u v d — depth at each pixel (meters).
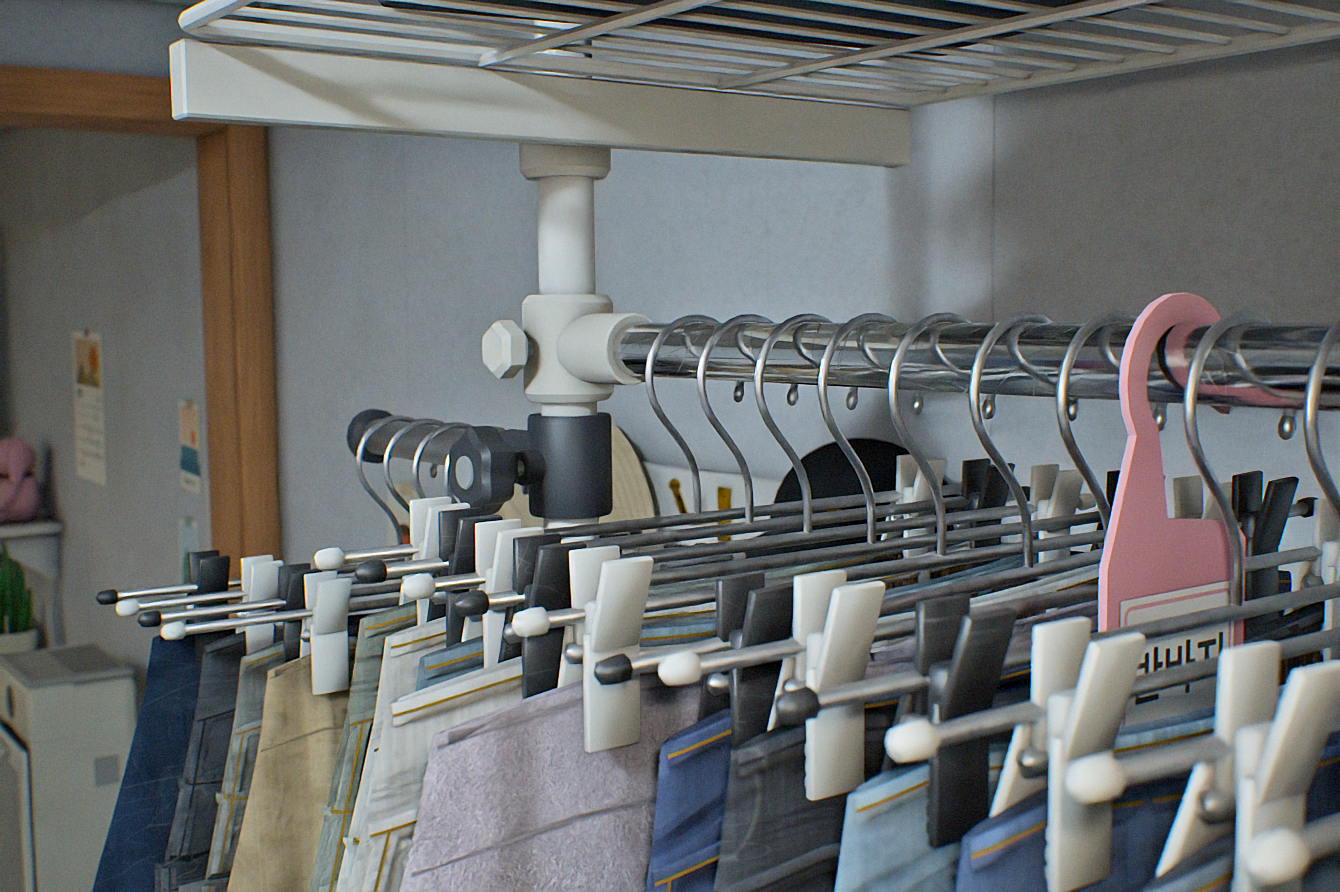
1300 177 0.873
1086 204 0.997
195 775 0.807
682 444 0.657
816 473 1.162
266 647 0.792
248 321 2.145
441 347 1.753
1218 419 0.927
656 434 1.413
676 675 0.381
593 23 0.587
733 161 1.295
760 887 0.402
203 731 0.808
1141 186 0.962
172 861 0.805
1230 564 0.482
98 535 2.986
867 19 0.608
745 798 0.399
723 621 0.438
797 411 1.247
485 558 0.517
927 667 0.371
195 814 0.808
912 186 1.125
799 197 1.229
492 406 1.664
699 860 0.438
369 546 1.949
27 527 3.149
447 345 1.741
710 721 0.443
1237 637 0.487
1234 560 0.448
